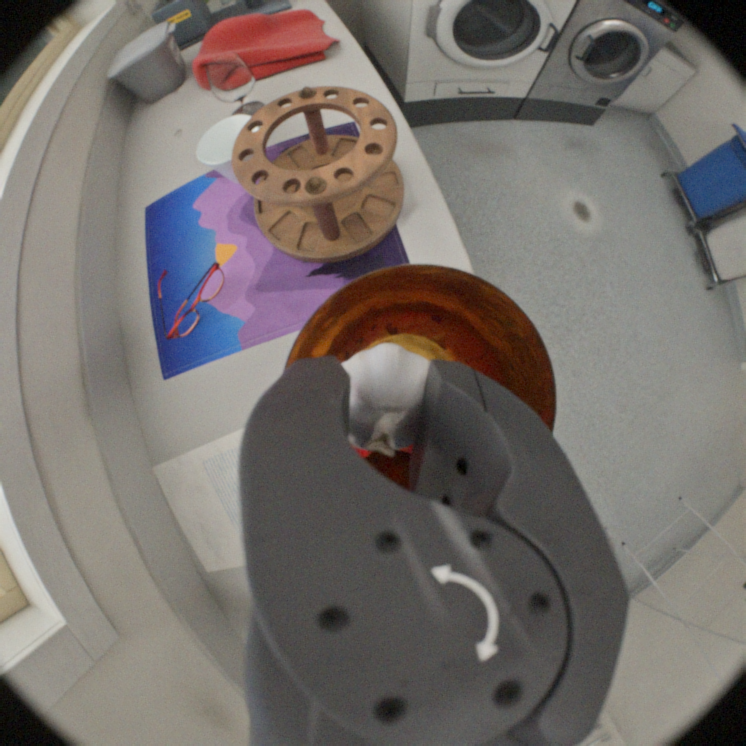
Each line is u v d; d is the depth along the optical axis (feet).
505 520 0.165
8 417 0.605
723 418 4.193
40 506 0.649
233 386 1.447
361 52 1.404
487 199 4.306
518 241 4.305
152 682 0.701
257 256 1.434
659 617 2.982
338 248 1.344
